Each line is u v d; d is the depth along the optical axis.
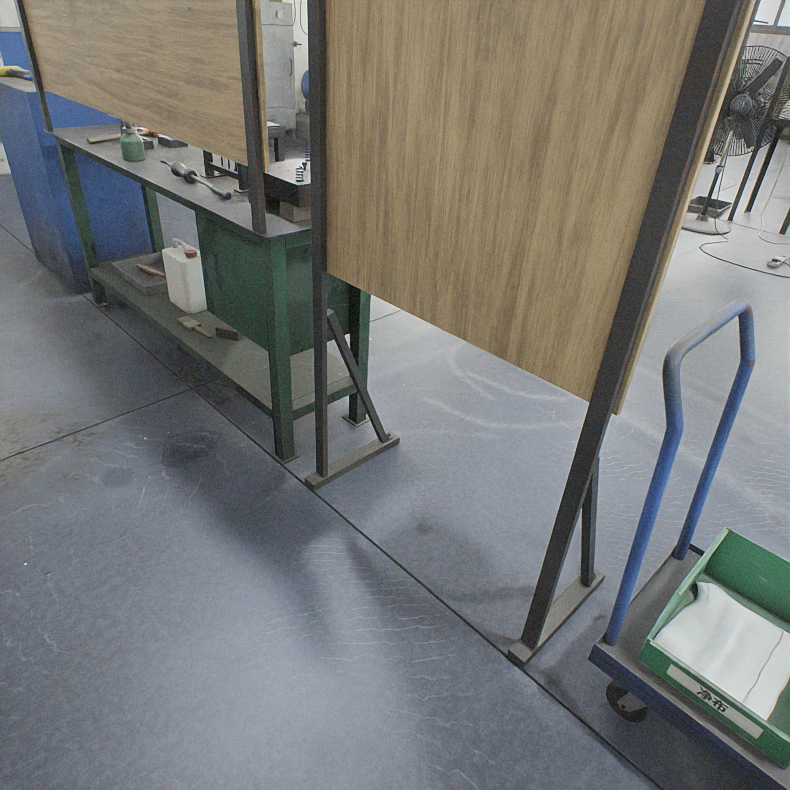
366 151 1.313
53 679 1.372
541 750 1.305
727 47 0.769
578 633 1.559
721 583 1.456
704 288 3.665
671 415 1.001
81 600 1.552
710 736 1.136
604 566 1.755
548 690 1.423
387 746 1.293
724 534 1.383
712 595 1.381
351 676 1.422
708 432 2.367
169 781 1.210
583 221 1.002
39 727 1.282
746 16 0.747
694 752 1.321
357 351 2.091
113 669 1.401
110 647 1.447
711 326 1.062
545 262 1.083
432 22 1.077
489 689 1.415
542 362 1.168
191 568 1.659
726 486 2.094
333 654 1.467
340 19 1.233
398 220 1.317
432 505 1.926
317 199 1.465
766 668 1.268
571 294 1.068
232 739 1.285
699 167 0.852
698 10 0.781
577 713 1.379
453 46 1.063
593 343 1.071
